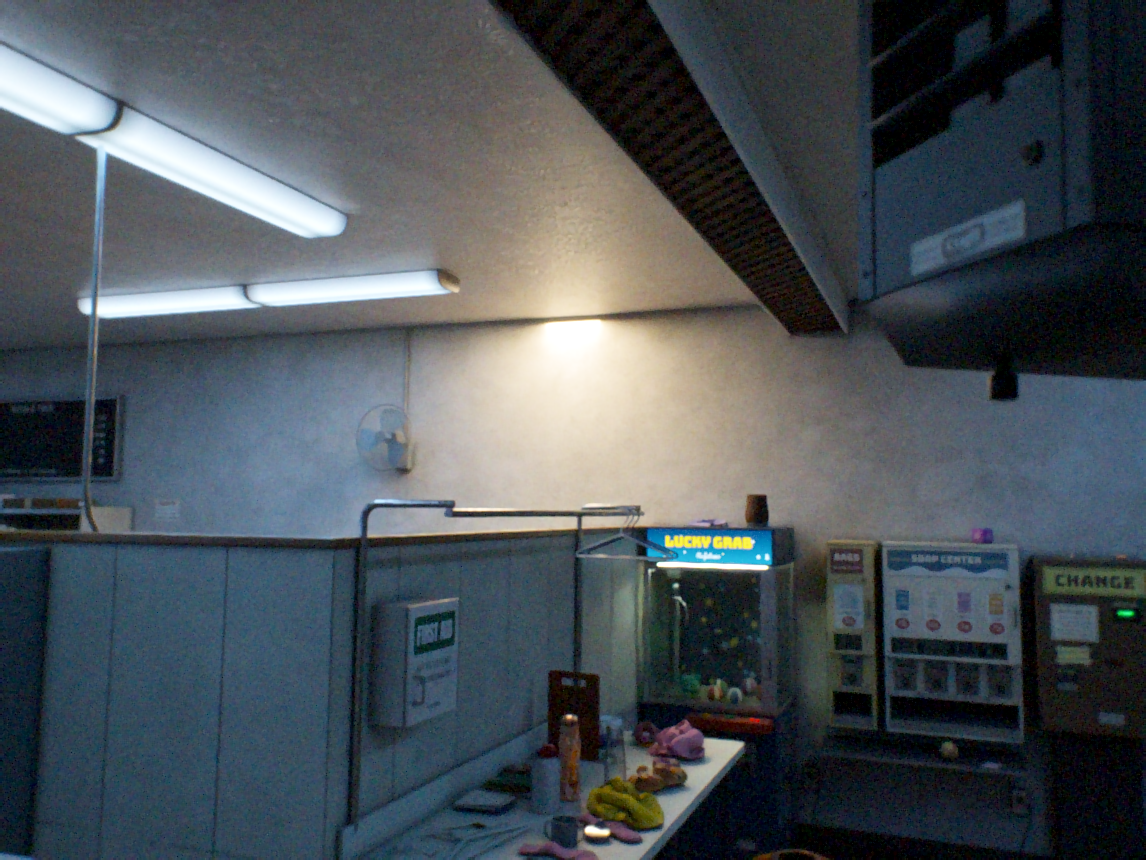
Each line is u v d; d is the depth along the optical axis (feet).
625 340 20.277
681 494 19.607
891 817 17.796
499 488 21.020
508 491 20.940
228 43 8.761
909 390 18.245
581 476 20.384
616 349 20.331
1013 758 16.727
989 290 3.113
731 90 8.868
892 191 3.503
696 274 16.978
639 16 6.943
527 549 13.007
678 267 16.503
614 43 7.342
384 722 9.372
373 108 10.106
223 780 9.172
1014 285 3.017
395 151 11.304
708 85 8.016
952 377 18.003
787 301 16.217
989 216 3.018
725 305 19.507
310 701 8.913
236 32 8.557
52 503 23.633
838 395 18.686
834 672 17.465
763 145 10.370
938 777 17.575
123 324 22.395
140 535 9.693
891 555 17.217
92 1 8.100
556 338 20.825
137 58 9.094
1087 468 17.128
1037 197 2.841
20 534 10.234
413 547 10.264
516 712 12.597
